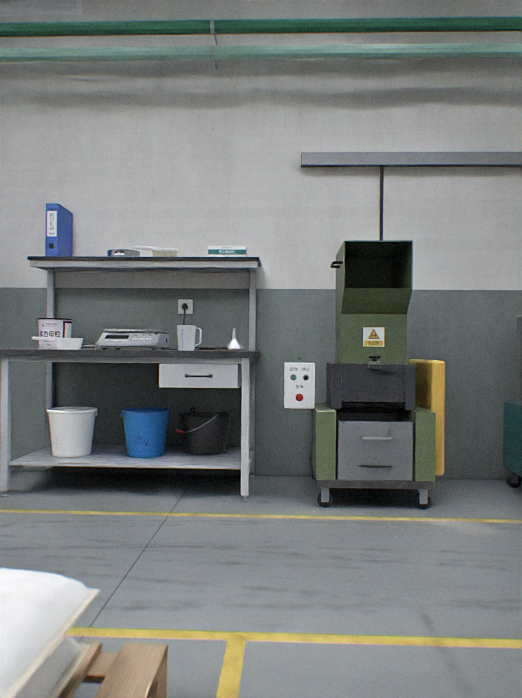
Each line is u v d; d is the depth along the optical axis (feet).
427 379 10.700
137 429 11.312
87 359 10.731
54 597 3.608
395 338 10.454
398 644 5.487
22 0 13.341
